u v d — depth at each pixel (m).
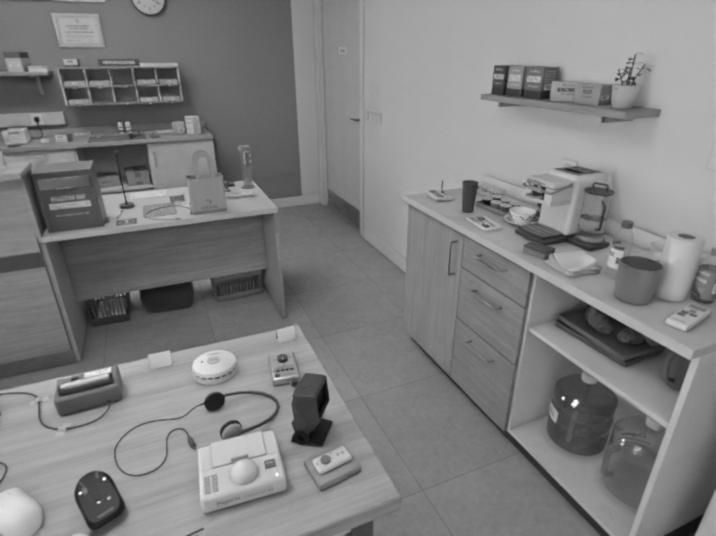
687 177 1.610
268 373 1.189
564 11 1.947
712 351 1.211
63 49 3.903
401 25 3.125
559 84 1.886
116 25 3.980
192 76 4.351
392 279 3.565
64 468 0.923
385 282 3.520
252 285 3.454
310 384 0.953
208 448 0.920
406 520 1.744
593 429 1.796
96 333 2.901
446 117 2.835
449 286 2.220
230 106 4.581
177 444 0.977
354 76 4.035
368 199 4.111
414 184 3.327
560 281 1.533
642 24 1.662
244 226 3.053
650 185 1.735
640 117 1.626
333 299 3.283
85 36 3.922
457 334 2.228
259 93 4.640
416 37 2.985
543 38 2.069
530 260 1.671
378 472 0.910
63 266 2.647
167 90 4.304
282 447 0.968
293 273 3.667
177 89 4.333
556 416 1.877
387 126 3.552
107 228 2.421
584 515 1.745
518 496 1.836
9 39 3.745
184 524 0.813
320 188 5.283
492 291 1.923
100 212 2.417
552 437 1.921
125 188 4.056
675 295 1.386
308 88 4.809
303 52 4.655
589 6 1.839
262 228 3.107
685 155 1.604
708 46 1.485
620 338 1.635
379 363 2.613
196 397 1.108
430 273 2.364
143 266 2.896
